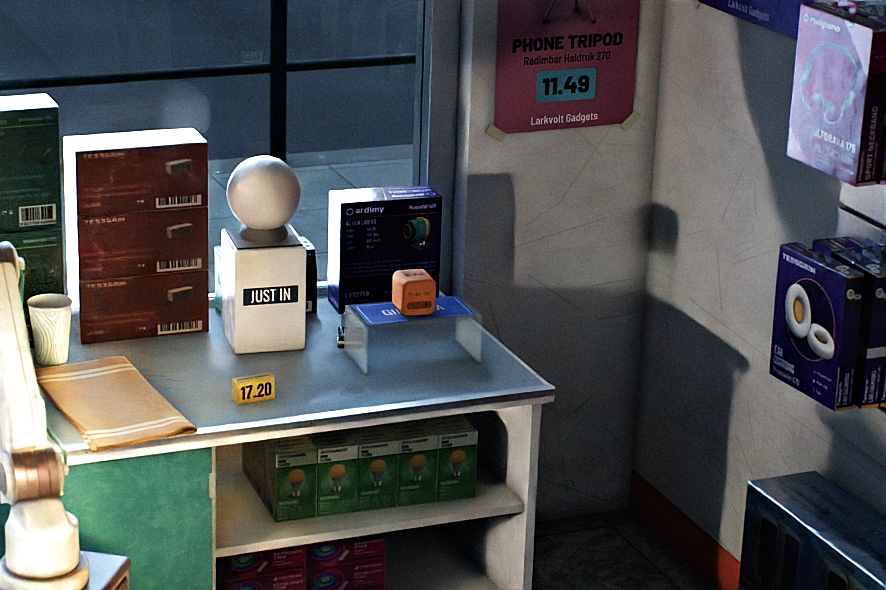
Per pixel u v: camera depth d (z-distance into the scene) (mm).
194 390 3581
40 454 2857
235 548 3553
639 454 4406
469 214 4096
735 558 4062
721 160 3957
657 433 4318
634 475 4431
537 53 4033
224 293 3799
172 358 3718
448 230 4159
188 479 3443
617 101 4131
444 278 4192
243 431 3436
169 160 3712
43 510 2839
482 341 3838
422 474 3708
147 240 3748
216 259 3903
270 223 3686
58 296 3693
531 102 4062
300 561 3680
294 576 3686
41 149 3634
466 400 3574
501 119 4051
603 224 4217
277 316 3734
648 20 4102
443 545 4062
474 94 4015
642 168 4207
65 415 3459
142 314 3792
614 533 4355
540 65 4043
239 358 3726
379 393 3590
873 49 3192
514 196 4120
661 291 4238
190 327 3833
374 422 3523
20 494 2840
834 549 3422
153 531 3450
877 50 3195
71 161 3688
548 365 4278
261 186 3653
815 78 3327
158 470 3417
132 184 3703
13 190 3639
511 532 3811
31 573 2826
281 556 3664
